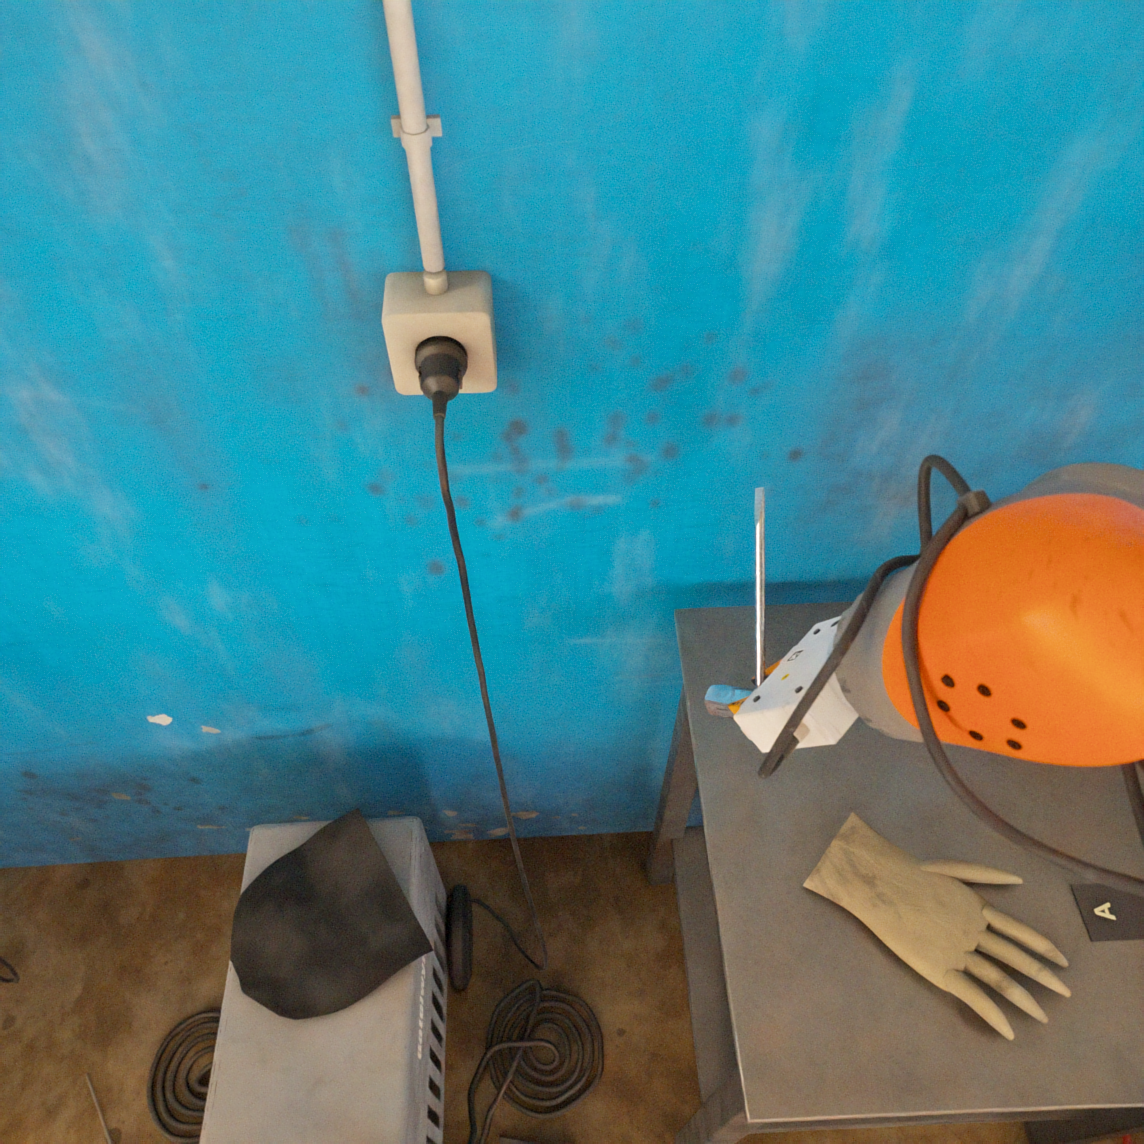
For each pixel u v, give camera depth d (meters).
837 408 0.873
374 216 0.688
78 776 1.421
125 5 0.569
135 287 0.727
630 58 0.607
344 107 0.623
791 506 0.987
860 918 0.853
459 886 1.568
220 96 0.614
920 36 0.608
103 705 1.251
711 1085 1.297
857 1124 1.273
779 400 0.861
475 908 1.663
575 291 0.750
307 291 0.737
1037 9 0.599
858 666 0.539
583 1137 1.465
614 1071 1.516
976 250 0.741
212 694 1.244
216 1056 1.107
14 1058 1.529
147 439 0.859
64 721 1.280
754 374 0.833
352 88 0.614
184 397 0.820
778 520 1.005
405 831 1.260
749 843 0.904
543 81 0.616
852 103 0.640
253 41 0.588
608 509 0.975
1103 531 0.419
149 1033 1.549
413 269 0.726
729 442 0.902
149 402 0.823
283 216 0.684
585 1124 1.474
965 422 0.898
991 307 0.788
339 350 0.786
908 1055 0.800
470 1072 1.515
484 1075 1.512
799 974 0.836
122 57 0.593
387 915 1.167
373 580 1.055
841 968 0.839
